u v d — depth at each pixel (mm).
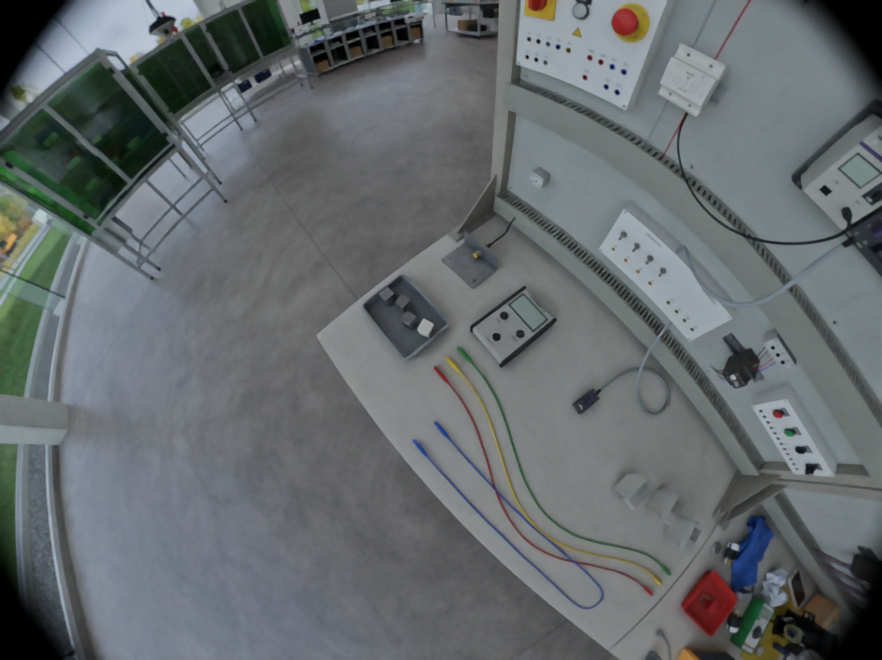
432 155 2121
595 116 386
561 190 617
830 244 152
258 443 1370
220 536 1137
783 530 348
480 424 651
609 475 574
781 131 142
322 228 1900
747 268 279
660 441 584
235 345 1613
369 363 723
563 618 906
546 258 801
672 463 556
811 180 120
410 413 671
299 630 915
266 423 1413
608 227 575
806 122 111
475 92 2634
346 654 861
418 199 1919
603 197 526
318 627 934
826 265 168
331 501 1246
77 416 1480
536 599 978
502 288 774
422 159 2107
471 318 748
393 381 702
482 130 2246
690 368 550
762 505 435
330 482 1285
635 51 208
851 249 128
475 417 658
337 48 3521
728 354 441
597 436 613
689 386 560
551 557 513
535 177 614
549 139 523
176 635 767
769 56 101
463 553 1120
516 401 664
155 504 1183
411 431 656
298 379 1499
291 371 1519
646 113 301
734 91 161
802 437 266
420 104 2561
